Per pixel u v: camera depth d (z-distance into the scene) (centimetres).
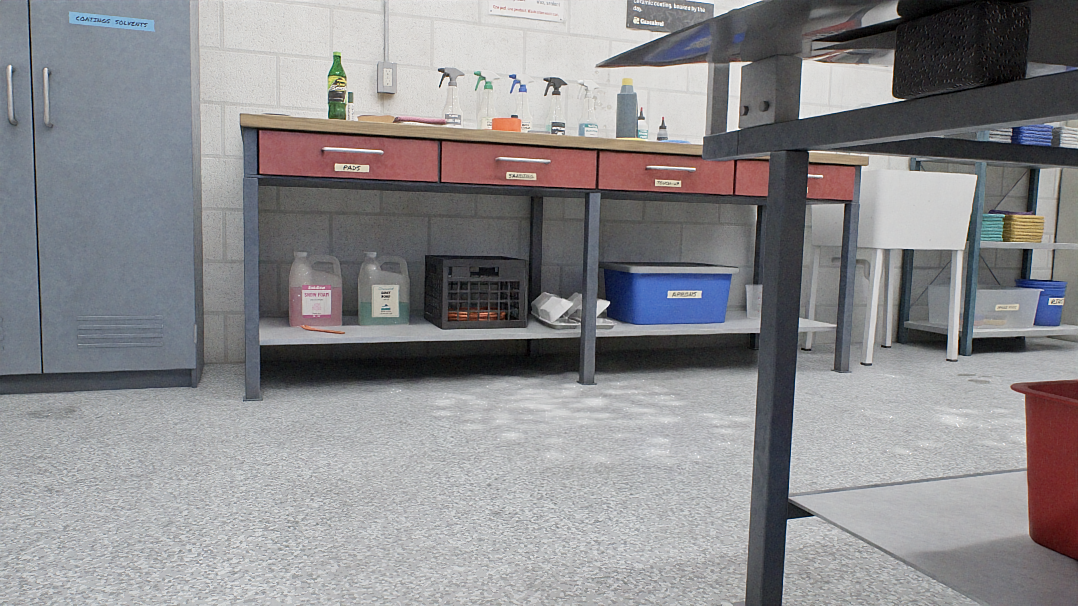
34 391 254.4
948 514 111.1
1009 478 128.4
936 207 350.7
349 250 325.3
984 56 78.9
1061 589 88.4
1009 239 399.7
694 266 339.3
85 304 253.1
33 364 249.9
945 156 120.1
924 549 98.6
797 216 111.5
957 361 367.6
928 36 84.6
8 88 236.1
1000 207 443.9
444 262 287.9
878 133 93.5
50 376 255.5
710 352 375.5
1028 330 397.8
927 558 95.9
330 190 320.3
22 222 244.9
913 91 86.7
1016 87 76.5
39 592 121.9
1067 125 451.3
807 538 151.6
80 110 247.1
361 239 326.5
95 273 253.2
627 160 286.6
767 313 114.1
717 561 140.0
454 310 291.5
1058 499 97.5
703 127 375.0
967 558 96.2
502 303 328.2
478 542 145.5
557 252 356.5
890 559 142.9
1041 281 435.2
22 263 246.1
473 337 280.5
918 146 118.1
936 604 126.0
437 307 299.9
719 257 385.4
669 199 336.6
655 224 371.7
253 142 244.8
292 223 316.7
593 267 287.8
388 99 324.4
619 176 286.2
